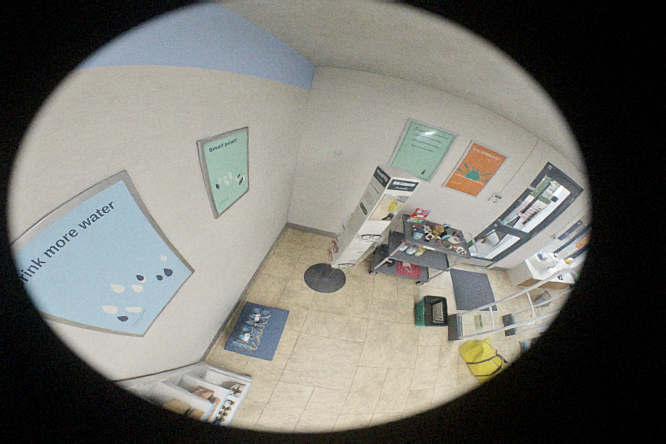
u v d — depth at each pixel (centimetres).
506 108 58.4
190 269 65.1
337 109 126.6
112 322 27.7
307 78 101.1
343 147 151.4
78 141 17.0
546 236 130.0
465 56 26.7
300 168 180.0
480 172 123.3
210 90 40.1
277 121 94.0
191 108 38.4
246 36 34.0
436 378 80.4
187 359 71.3
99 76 12.9
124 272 33.9
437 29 17.8
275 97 77.5
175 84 28.9
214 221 75.7
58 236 17.1
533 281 146.5
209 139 50.8
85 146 18.8
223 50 32.3
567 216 97.7
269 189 130.6
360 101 116.3
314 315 151.7
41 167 12.2
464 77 45.9
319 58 78.1
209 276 85.2
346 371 100.4
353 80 104.1
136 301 37.8
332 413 60.0
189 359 73.9
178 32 17.4
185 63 26.5
